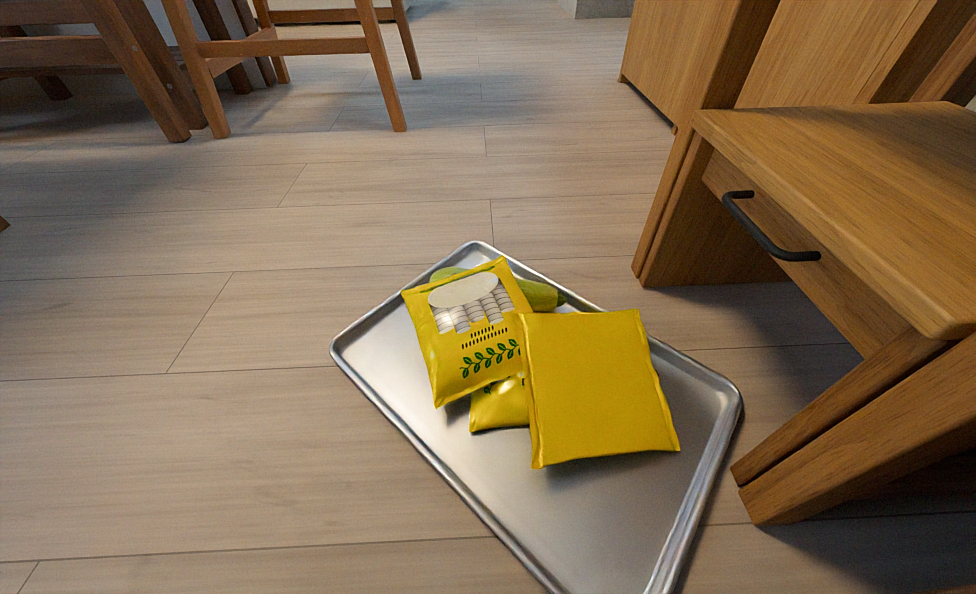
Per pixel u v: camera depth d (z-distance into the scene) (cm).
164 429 41.9
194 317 54.0
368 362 47.8
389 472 38.2
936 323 19.1
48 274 61.5
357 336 50.6
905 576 31.4
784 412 42.0
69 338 51.6
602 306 54.1
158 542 34.2
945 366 19.4
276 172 85.8
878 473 24.1
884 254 22.0
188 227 70.5
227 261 63.0
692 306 53.8
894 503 35.3
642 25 109.6
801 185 27.8
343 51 89.4
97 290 58.5
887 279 21.3
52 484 38.0
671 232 48.9
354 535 34.3
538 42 174.0
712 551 32.9
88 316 54.6
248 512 35.8
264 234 68.4
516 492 36.6
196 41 87.9
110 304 56.2
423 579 31.9
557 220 69.9
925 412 20.4
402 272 60.2
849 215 24.9
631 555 32.8
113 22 80.1
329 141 97.7
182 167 88.5
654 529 34.1
